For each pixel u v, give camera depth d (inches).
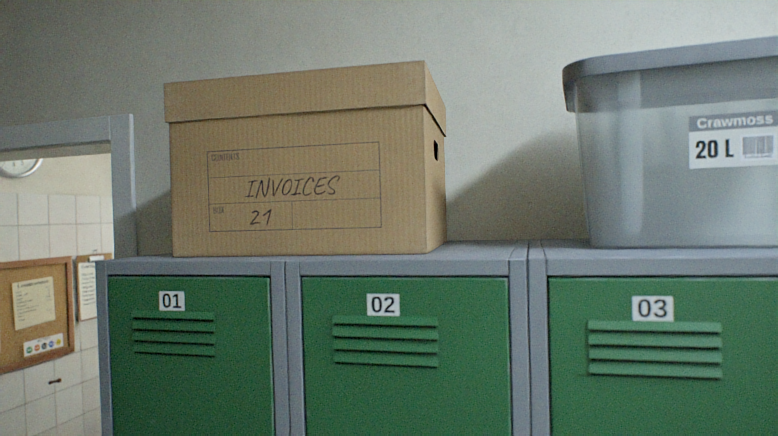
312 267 26.47
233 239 30.35
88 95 51.70
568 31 39.98
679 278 22.17
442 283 24.77
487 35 41.57
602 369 22.90
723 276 22.14
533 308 23.71
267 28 46.53
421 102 27.99
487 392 24.29
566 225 40.23
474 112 41.92
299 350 26.72
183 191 30.93
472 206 42.06
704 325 21.86
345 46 44.66
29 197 91.82
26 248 91.00
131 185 49.89
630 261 22.63
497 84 41.42
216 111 30.28
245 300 27.48
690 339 22.02
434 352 24.78
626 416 22.74
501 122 41.38
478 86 41.81
